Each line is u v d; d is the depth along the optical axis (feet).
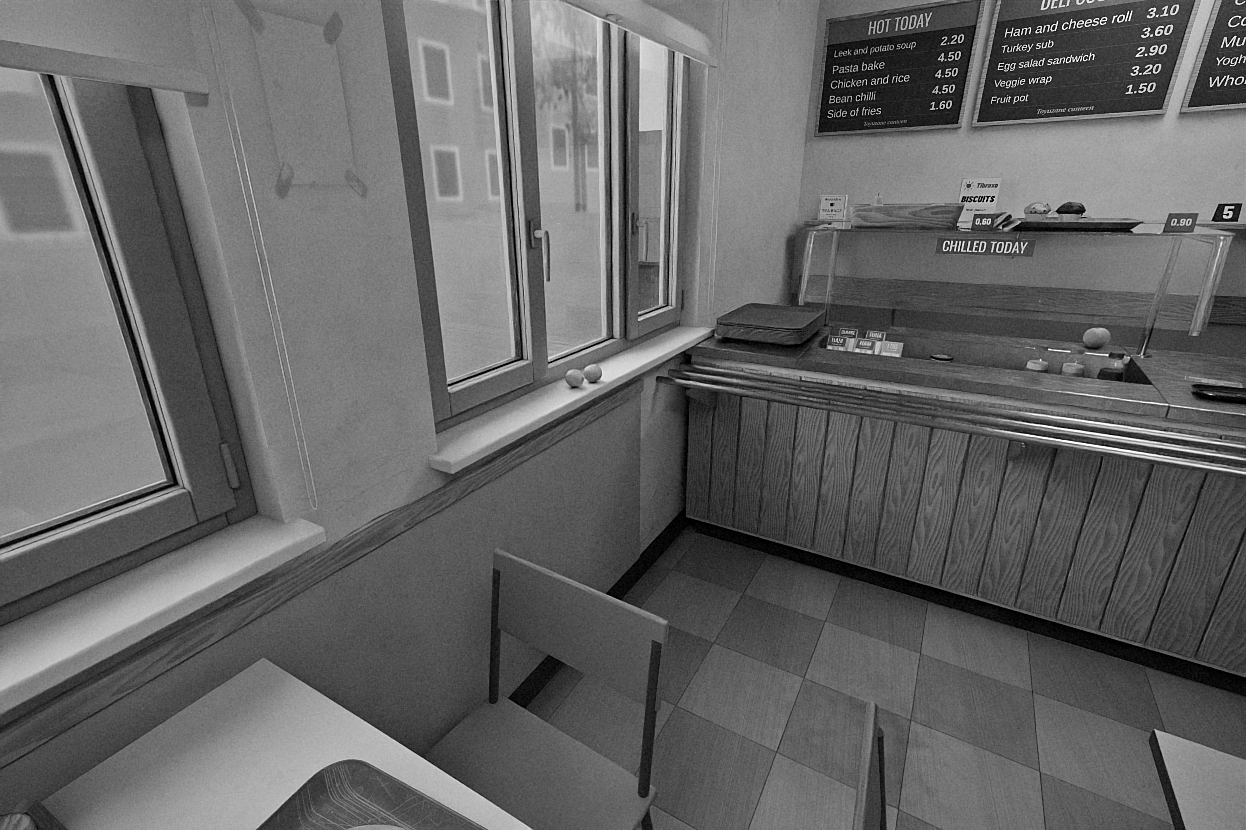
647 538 7.929
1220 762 2.672
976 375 6.308
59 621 2.670
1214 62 8.309
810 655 6.556
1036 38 9.112
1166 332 9.384
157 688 2.960
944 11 9.556
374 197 3.547
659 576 7.895
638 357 6.732
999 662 6.471
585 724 5.734
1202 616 5.822
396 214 3.697
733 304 9.298
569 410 5.338
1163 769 2.654
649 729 3.373
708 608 7.289
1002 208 9.958
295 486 3.423
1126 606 6.111
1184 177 8.807
